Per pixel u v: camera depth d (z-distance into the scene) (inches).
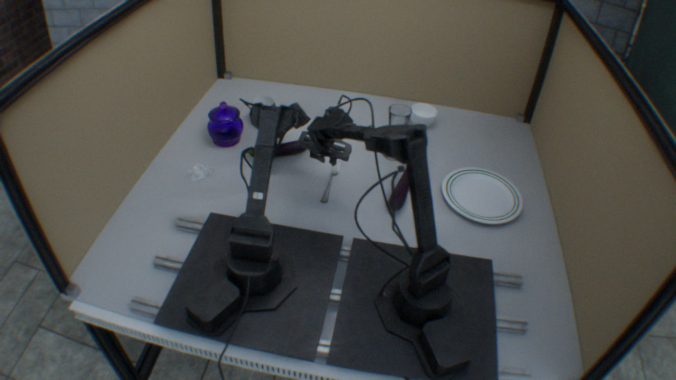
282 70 74.68
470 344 38.88
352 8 65.72
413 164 34.58
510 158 63.17
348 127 41.63
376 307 41.65
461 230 51.83
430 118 65.36
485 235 51.37
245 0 67.72
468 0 61.41
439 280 39.12
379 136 35.45
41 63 33.46
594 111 45.82
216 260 44.94
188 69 64.62
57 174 39.52
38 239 36.22
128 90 49.85
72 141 41.13
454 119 70.15
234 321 39.54
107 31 43.21
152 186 54.89
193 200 53.40
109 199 49.64
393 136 34.07
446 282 40.22
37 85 34.47
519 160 62.94
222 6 68.96
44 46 109.22
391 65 70.54
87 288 42.56
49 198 38.75
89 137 43.92
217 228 48.27
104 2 74.74
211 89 73.59
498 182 57.92
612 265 37.11
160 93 57.70
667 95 48.77
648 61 54.67
